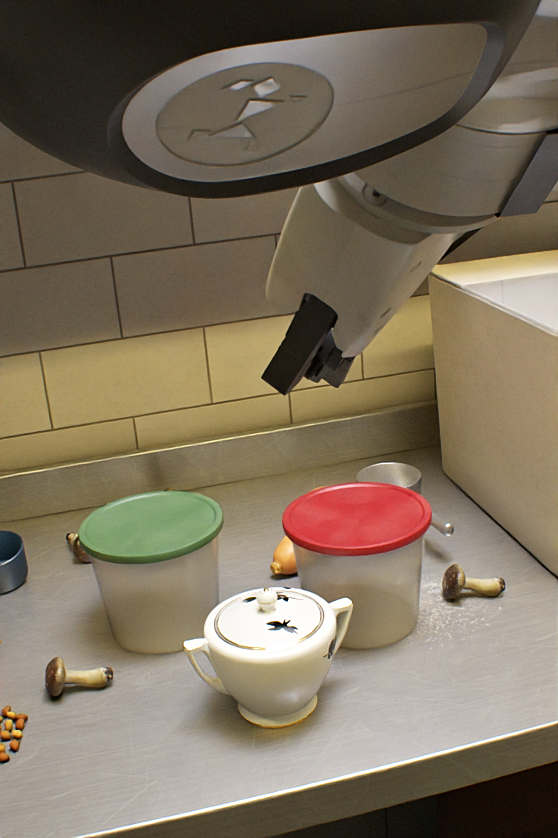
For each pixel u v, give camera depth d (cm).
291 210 32.8
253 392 122.4
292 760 72.8
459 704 77.4
